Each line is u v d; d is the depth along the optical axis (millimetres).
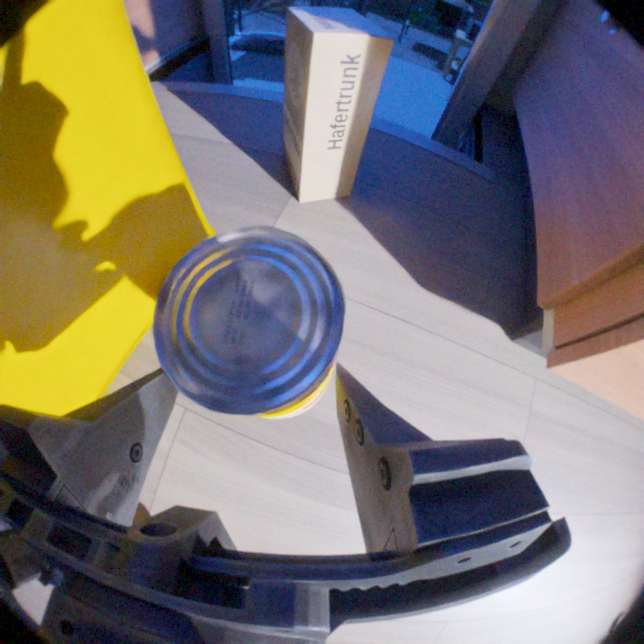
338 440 248
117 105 101
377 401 92
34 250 107
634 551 208
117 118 107
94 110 91
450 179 355
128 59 85
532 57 274
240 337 107
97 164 116
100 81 81
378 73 170
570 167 195
